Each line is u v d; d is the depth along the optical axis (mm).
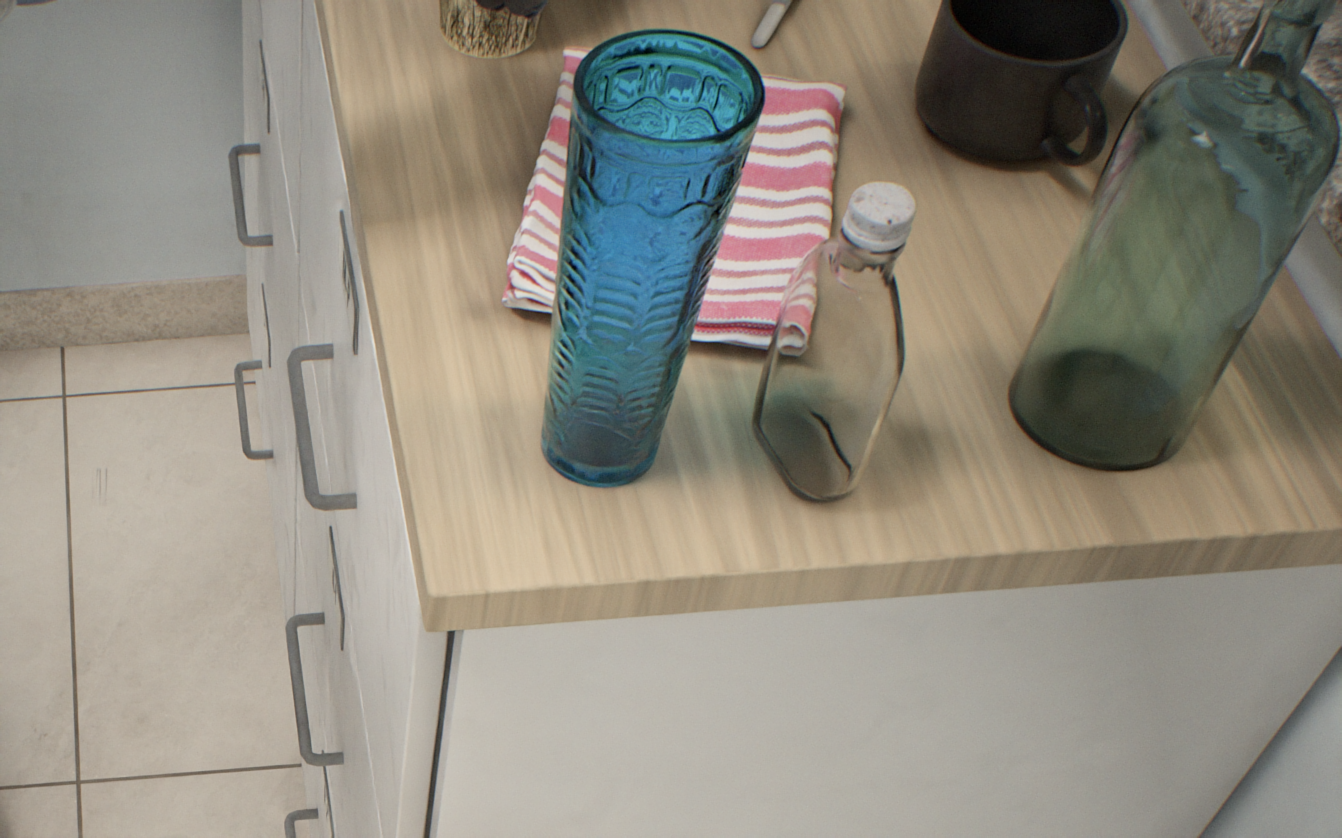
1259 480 910
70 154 2154
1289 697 1011
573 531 904
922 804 1073
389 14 1147
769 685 967
